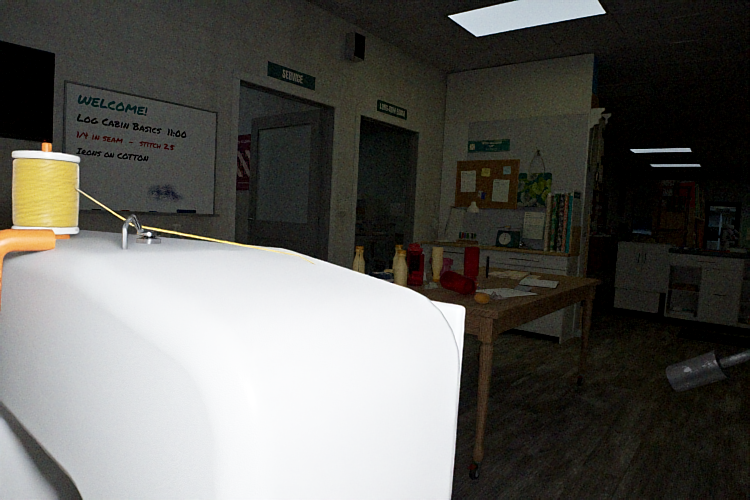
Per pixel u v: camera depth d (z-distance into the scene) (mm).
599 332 5092
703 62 4610
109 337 144
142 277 151
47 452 191
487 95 5294
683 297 5931
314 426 122
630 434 2580
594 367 3813
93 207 2709
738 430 2655
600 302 7123
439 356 172
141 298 139
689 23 3757
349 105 4347
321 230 4313
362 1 3795
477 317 2060
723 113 6532
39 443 197
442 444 177
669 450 2396
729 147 9073
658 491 2007
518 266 4751
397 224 9737
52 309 176
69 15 2515
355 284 186
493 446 2392
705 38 4029
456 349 183
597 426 2676
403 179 9612
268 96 4911
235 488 110
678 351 4414
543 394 3161
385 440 147
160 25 2922
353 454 135
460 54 4933
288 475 116
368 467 142
